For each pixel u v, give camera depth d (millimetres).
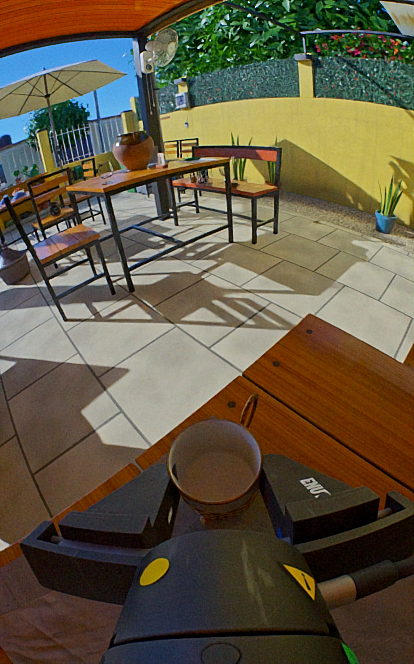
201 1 816
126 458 911
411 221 2431
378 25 1308
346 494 82
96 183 1440
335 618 95
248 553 51
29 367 1288
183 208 3084
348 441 202
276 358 279
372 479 173
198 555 51
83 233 1476
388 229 2263
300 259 1901
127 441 964
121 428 1007
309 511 77
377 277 1684
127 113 4610
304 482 110
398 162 2126
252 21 2166
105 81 2514
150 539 79
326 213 2734
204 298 1607
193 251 2105
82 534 72
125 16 912
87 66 1816
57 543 74
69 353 1347
